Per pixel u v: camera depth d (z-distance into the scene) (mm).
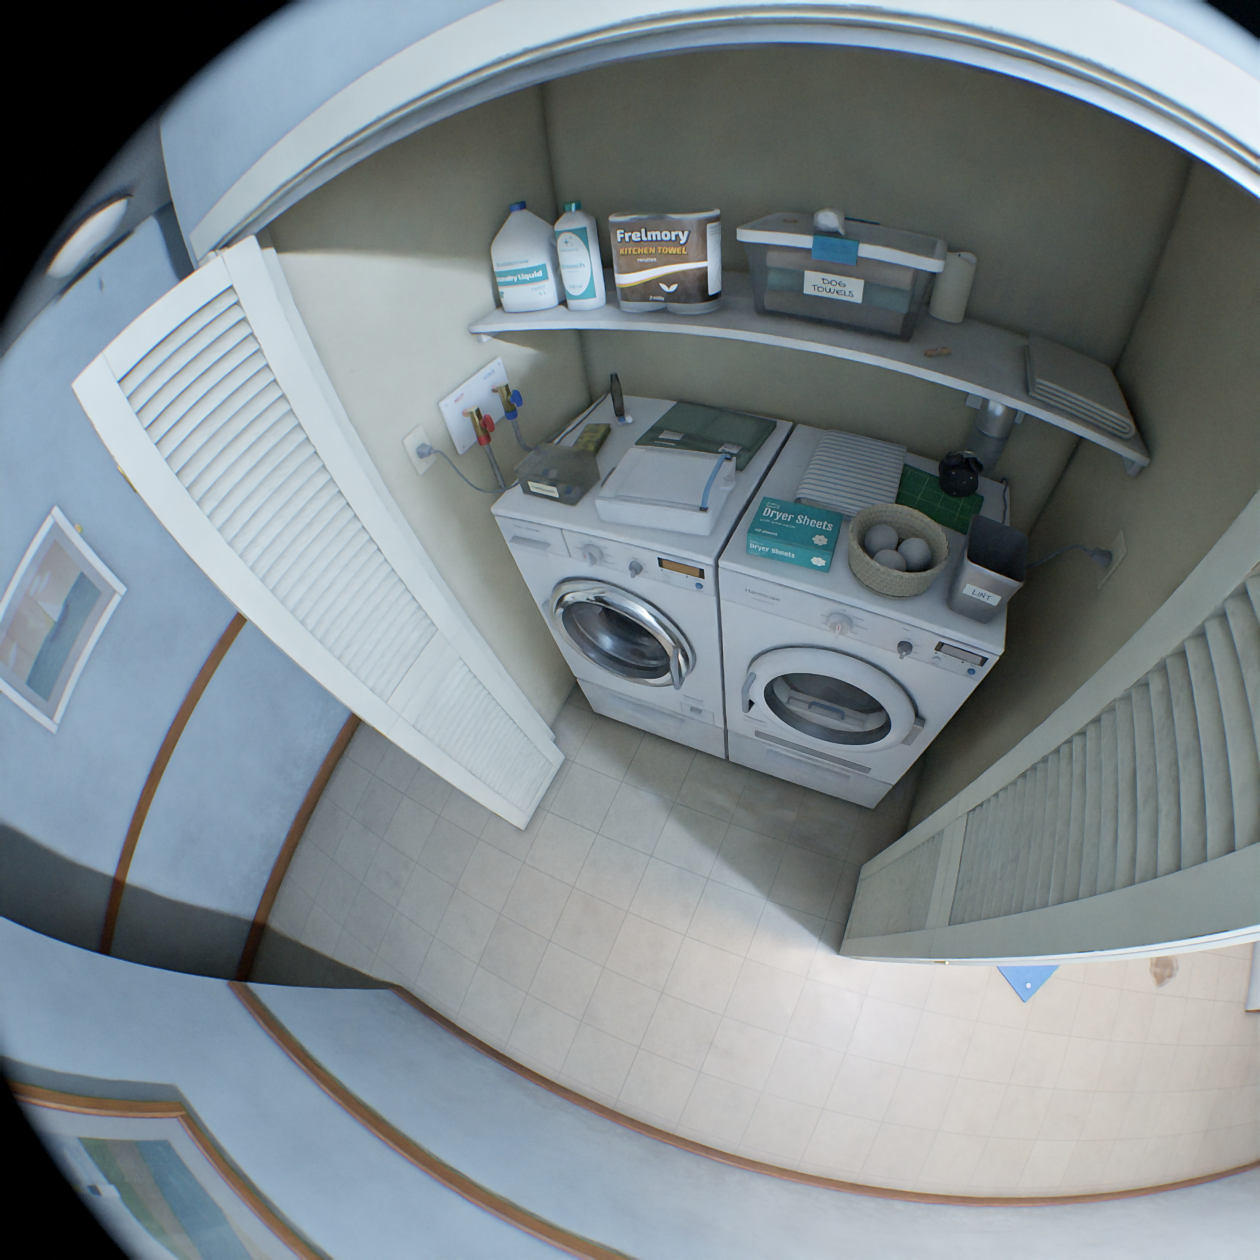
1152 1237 592
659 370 1363
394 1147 596
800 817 1922
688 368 1331
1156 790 395
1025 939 535
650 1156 1131
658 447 1103
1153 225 499
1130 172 419
